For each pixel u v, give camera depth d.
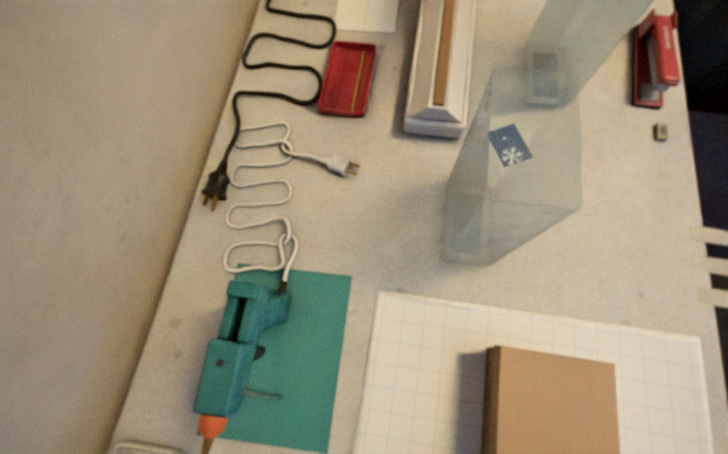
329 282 0.404
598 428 0.298
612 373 0.311
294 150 0.462
